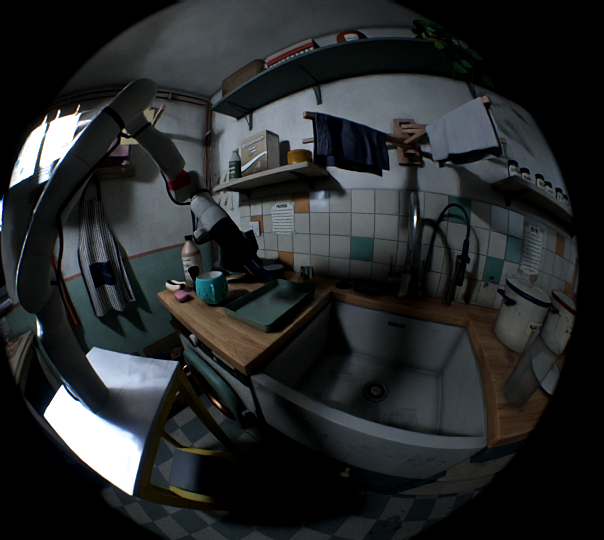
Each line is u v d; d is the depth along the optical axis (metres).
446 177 0.426
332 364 0.653
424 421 0.317
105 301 0.711
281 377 0.462
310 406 0.283
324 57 0.340
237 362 0.363
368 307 0.628
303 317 0.538
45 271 0.089
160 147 0.285
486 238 0.376
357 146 0.383
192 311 0.576
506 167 0.211
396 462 0.182
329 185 0.727
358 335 0.668
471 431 0.121
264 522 0.222
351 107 0.529
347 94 0.507
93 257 0.624
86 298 0.613
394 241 0.628
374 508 0.224
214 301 0.575
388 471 0.202
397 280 0.604
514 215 0.251
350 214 0.706
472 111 0.109
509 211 0.266
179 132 0.905
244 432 0.811
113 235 0.742
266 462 0.617
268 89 0.594
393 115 0.448
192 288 0.784
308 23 0.243
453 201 0.433
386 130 0.496
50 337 0.089
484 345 0.259
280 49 0.496
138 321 0.944
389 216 0.612
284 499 0.380
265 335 0.455
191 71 0.551
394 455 0.181
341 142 0.378
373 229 0.667
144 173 0.813
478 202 0.363
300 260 0.926
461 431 0.156
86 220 0.537
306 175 0.701
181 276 1.213
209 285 0.573
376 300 0.603
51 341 0.089
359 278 0.763
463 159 0.231
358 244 0.724
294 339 0.491
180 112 0.834
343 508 0.281
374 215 0.648
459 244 0.462
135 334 0.922
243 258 0.508
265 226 0.999
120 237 0.786
